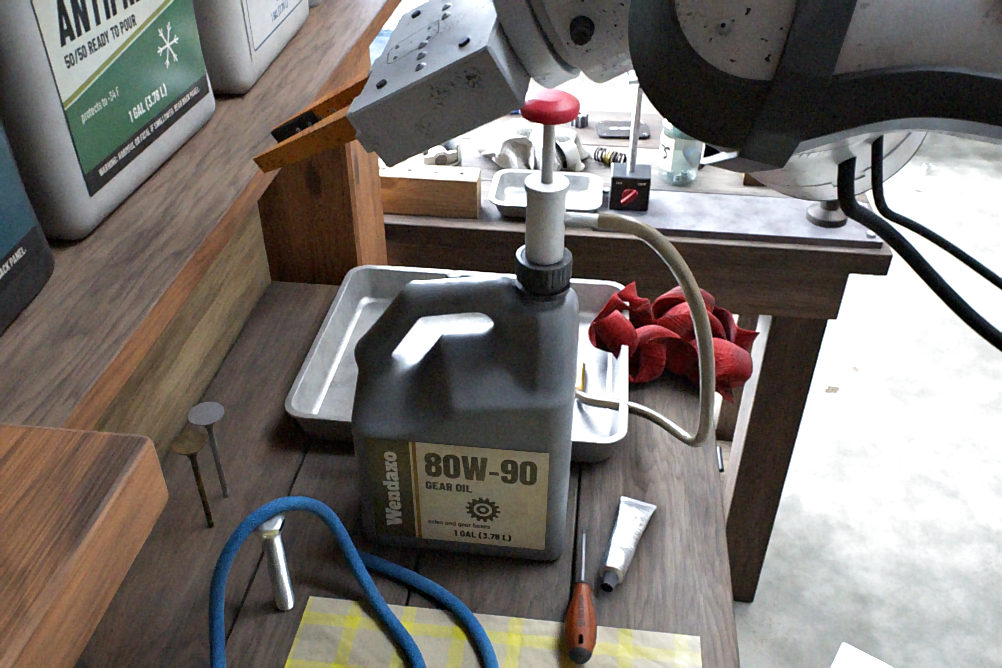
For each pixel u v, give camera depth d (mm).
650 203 1378
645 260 1336
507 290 713
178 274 472
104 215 506
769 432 1561
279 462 937
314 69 718
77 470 172
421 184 1336
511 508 787
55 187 472
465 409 728
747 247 1302
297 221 1196
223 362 1074
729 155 321
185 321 979
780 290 1348
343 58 741
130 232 506
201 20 632
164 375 939
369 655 751
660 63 305
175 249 491
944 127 279
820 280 1330
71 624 156
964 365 2466
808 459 2167
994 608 1820
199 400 1030
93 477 171
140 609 789
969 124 272
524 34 425
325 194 1167
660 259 1331
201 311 1017
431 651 755
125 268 475
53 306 446
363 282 1169
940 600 1836
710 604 795
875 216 355
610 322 1029
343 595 802
